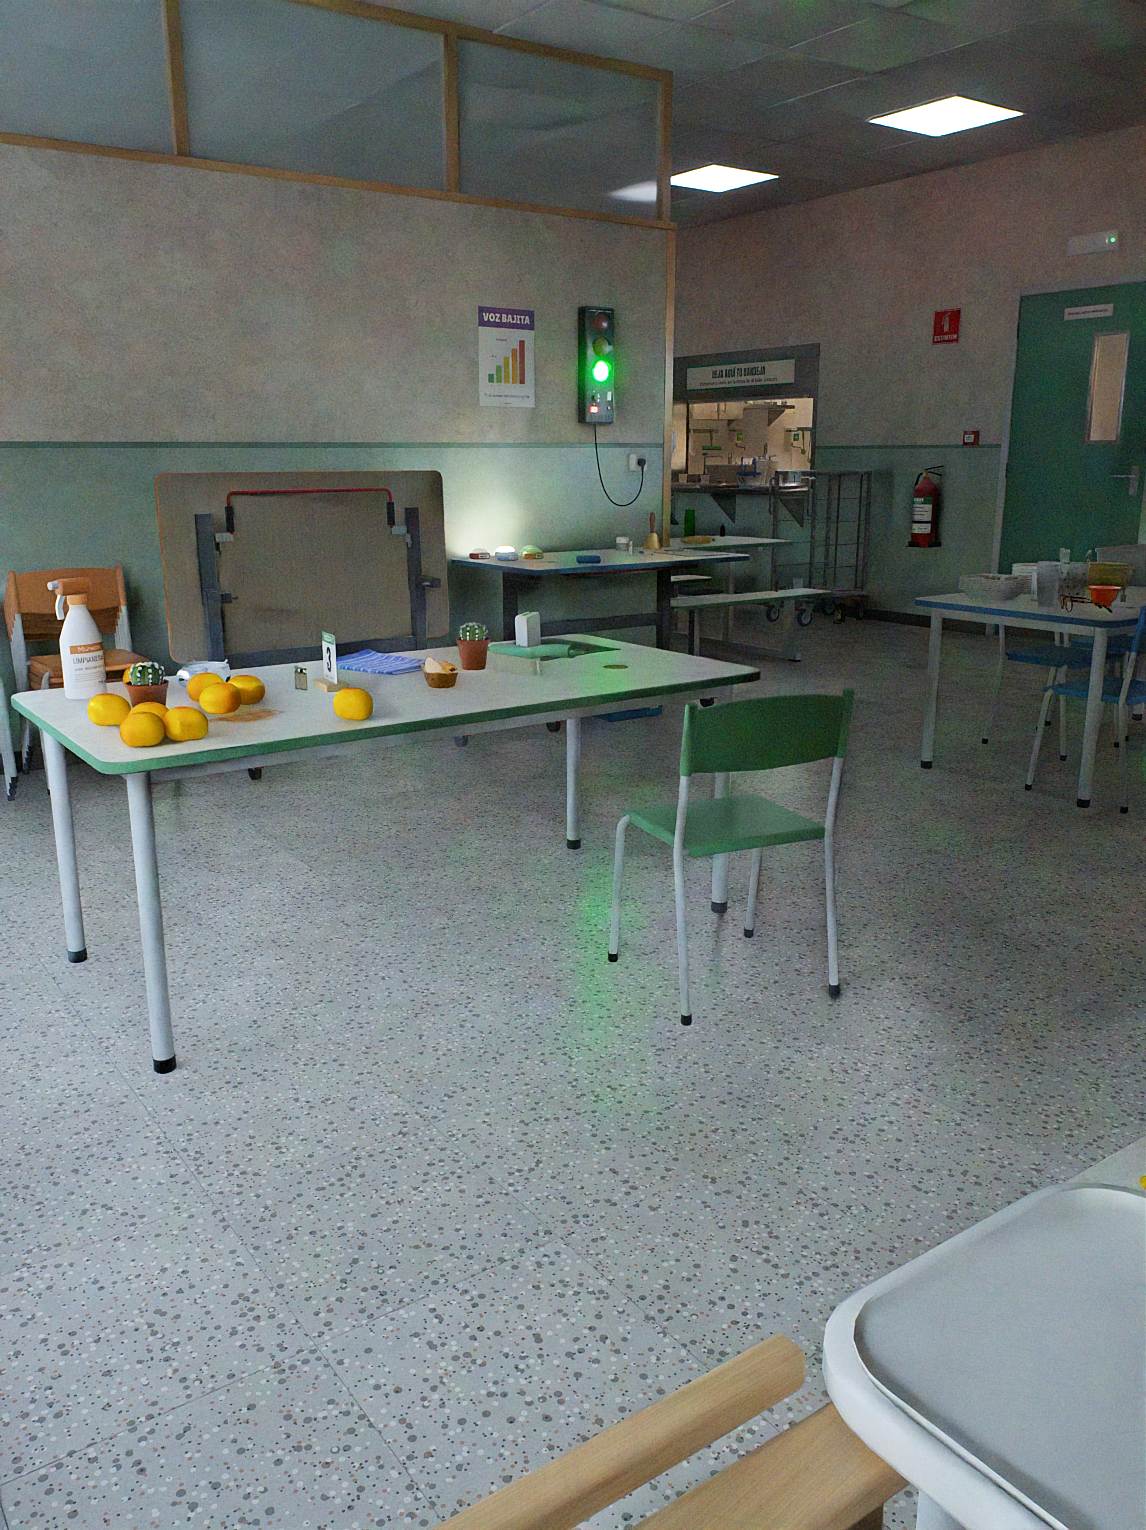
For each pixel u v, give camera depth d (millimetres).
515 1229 1873
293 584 4787
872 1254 1811
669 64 5599
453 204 5161
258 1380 1569
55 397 4417
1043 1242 577
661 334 5922
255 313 4772
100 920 3126
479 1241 1845
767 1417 1506
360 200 4925
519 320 5452
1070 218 7070
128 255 4464
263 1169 2033
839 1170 2024
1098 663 3957
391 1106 2228
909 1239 1845
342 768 4633
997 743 4991
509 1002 2649
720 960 2864
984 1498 432
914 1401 481
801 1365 500
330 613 4897
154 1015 2317
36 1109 2222
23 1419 1507
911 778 4459
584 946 2949
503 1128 2154
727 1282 1751
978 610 4233
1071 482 7303
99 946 2960
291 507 4730
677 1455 464
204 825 3926
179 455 4712
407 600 5087
